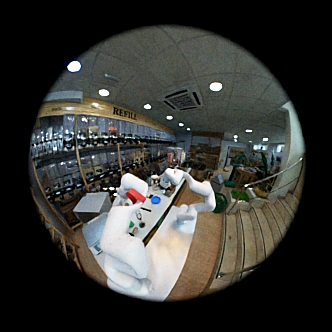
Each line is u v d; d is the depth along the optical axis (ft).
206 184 1.613
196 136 16.691
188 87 2.782
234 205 3.410
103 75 1.261
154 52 0.839
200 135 15.850
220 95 2.819
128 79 2.077
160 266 0.798
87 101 2.246
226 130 10.205
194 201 6.267
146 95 3.794
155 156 10.471
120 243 0.328
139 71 1.713
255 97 1.453
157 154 10.498
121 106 4.762
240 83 1.290
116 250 0.265
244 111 3.281
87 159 3.342
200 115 6.743
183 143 19.227
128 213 0.634
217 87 2.256
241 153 19.270
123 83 2.271
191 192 7.669
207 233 3.120
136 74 1.863
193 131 16.743
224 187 8.203
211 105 4.288
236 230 2.336
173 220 2.389
